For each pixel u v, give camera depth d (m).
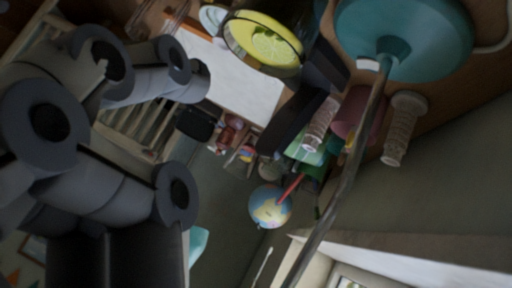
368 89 0.506
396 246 0.405
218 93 0.827
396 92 0.490
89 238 0.081
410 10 0.314
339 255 0.928
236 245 2.511
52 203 0.059
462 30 0.310
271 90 0.659
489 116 0.400
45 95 0.053
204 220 2.534
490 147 0.368
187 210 0.082
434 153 0.498
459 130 0.456
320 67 0.454
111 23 2.809
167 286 0.070
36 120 0.050
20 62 0.066
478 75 0.378
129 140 1.962
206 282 2.438
